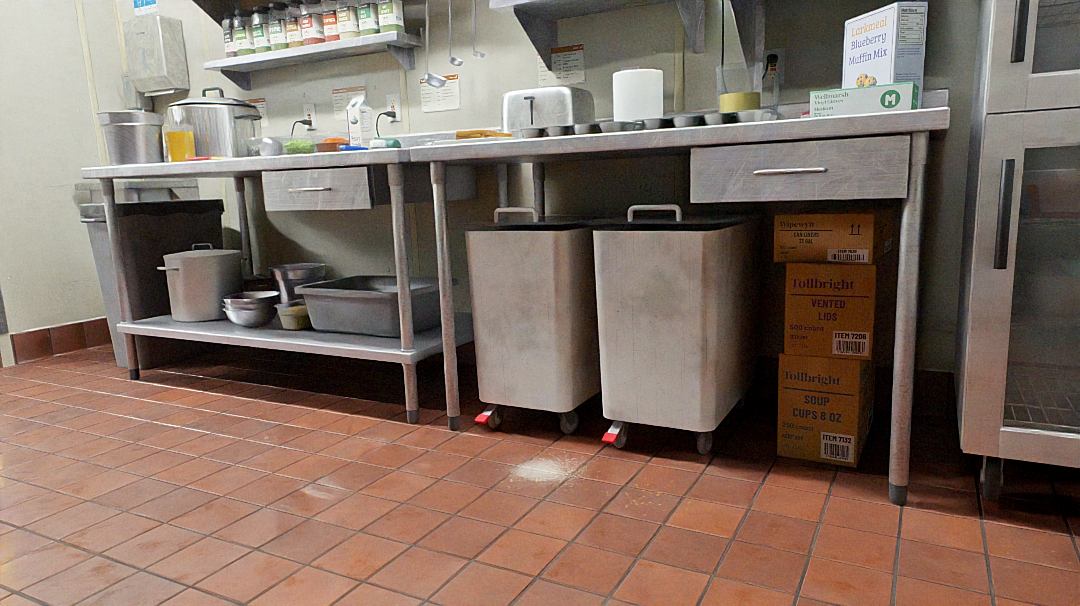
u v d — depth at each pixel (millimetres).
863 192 1593
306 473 2018
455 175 2680
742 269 2116
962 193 2151
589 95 2465
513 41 2770
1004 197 1438
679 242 1872
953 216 2171
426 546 1584
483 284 2194
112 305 3281
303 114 3351
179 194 3696
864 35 1838
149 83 3656
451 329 2256
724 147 1720
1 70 3400
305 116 3339
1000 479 1686
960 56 2097
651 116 2144
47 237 3597
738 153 1707
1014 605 1309
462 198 2727
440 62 2944
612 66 2597
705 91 2455
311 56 3118
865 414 2027
